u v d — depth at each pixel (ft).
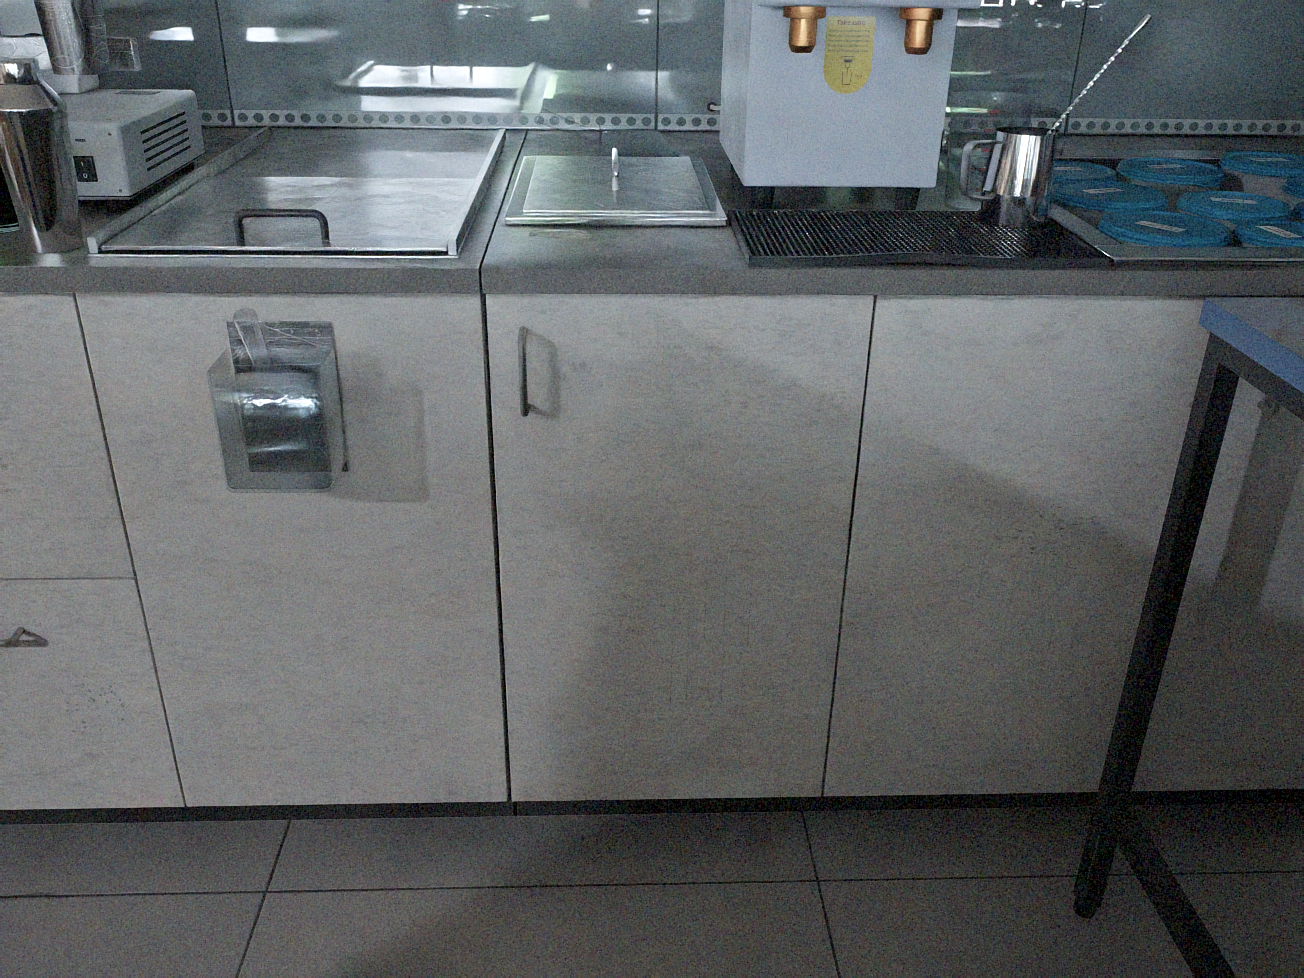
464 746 5.329
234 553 4.822
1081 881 5.285
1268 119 7.155
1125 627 5.181
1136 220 4.891
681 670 5.186
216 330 4.385
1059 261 4.349
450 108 6.925
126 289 4.217
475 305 4.383
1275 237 4.653
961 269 4.321
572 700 5.236
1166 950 5.172
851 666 5.215
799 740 5.395
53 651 5.003
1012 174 4.706
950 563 4.990
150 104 5.208
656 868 5.570
